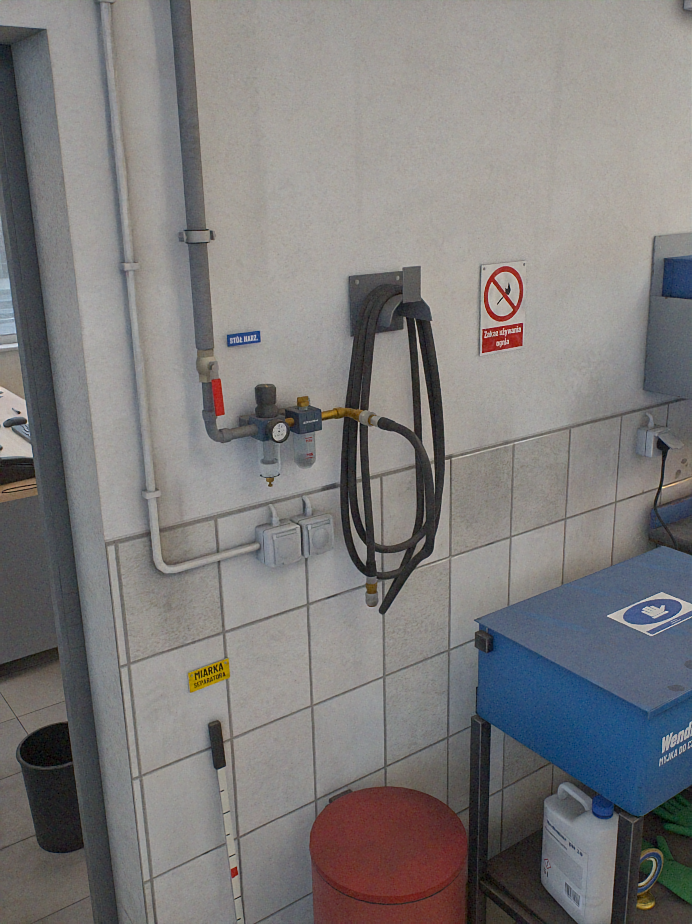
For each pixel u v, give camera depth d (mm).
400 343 1899
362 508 1940
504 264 2014
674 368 2325
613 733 1760
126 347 1549
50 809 2561
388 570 2026
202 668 1788
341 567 1943
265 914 2047
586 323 2228
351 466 1810
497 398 2106
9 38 1438
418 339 1925
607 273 2231
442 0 1764
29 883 2506
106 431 1563
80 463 1631
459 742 2309
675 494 2623
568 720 1855
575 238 2136
